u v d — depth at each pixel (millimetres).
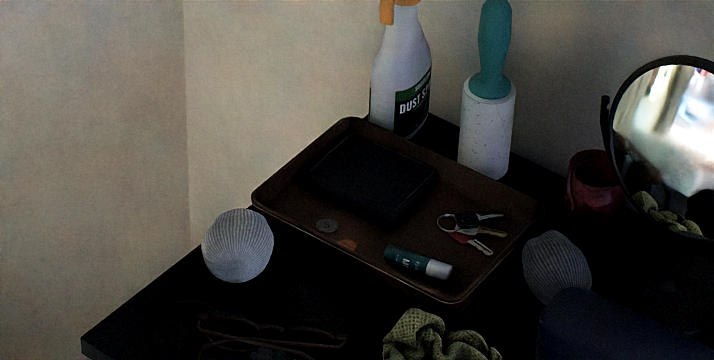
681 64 1521
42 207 2273
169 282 1635
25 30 2116
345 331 1585
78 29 2123
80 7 2106
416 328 1538
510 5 1774
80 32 2126
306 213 1715
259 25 2044
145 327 1585
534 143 1837
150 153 2243
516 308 1613
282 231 1681
